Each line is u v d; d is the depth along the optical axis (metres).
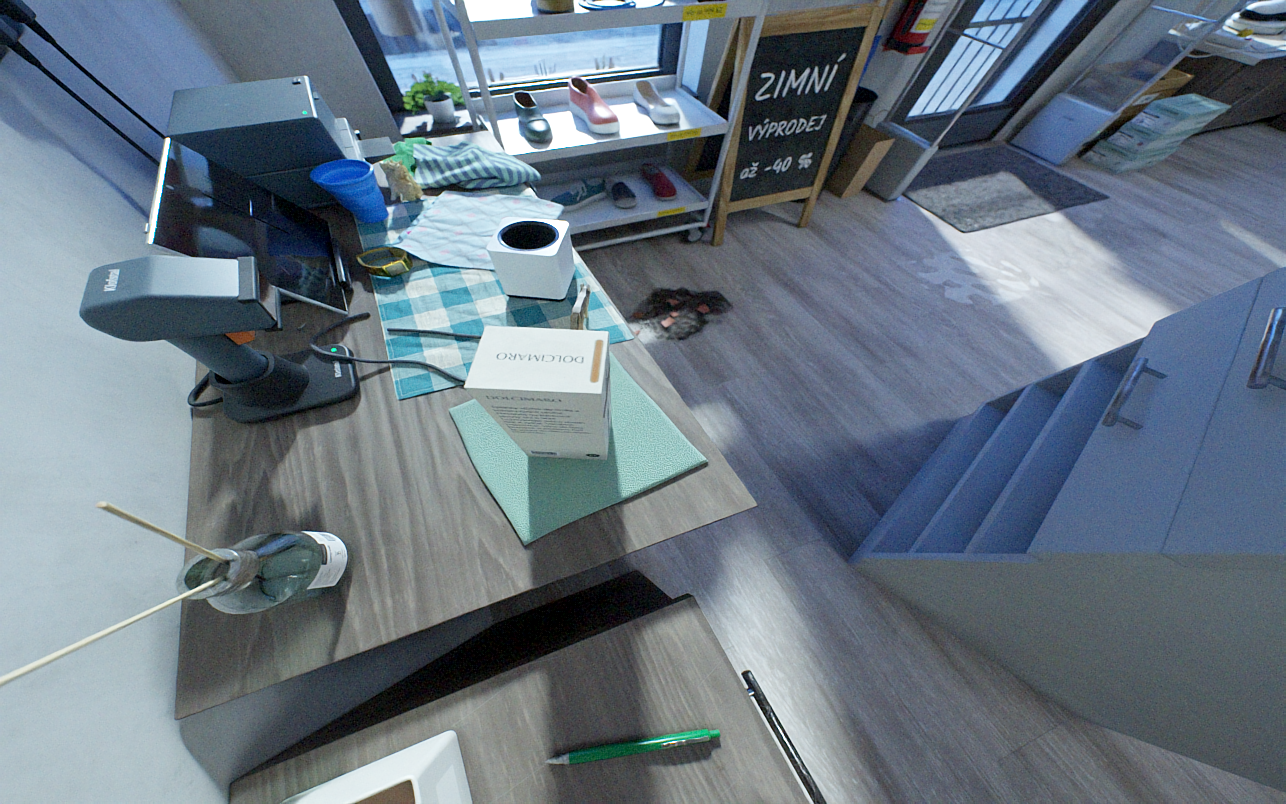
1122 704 0.725
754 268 1.718
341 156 0.569
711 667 0.350
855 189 2.006
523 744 0.319
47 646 0.249
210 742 0.306
